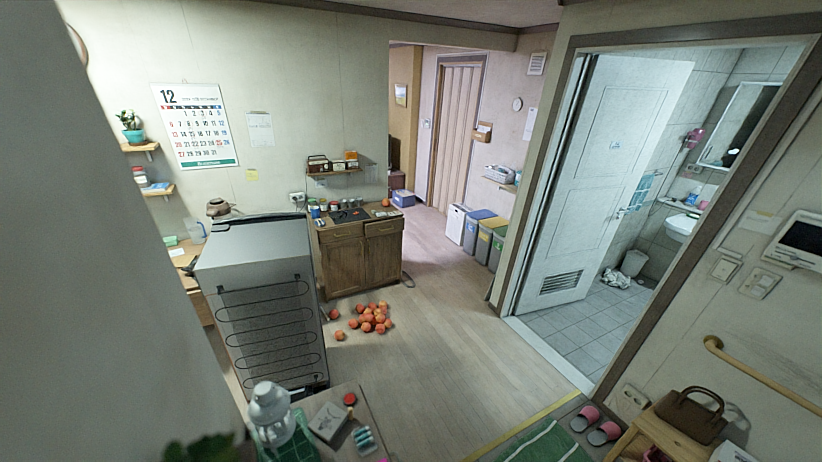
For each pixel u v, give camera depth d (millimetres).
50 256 294
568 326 2599
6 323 232
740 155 1160
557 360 2277
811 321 1093
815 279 1065
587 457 1689
